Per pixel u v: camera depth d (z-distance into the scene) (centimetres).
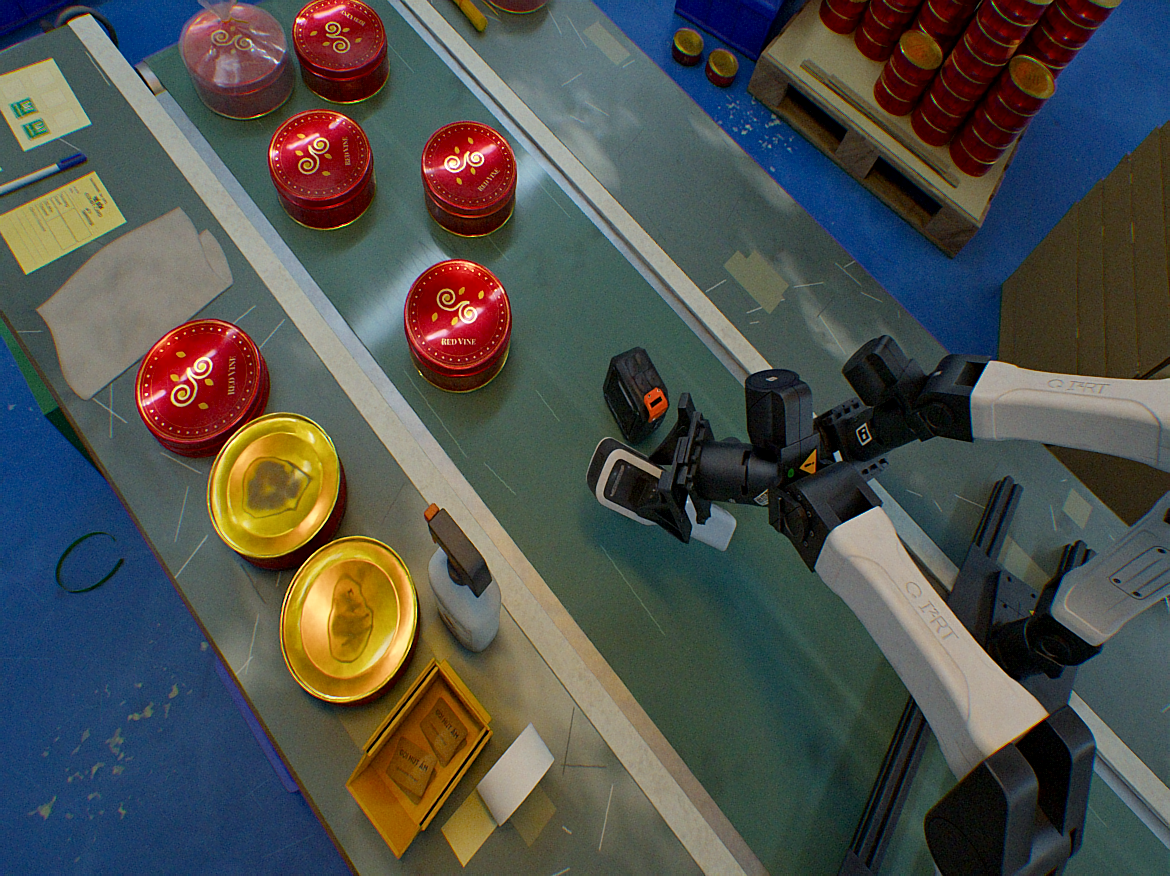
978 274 228.0
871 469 87.4
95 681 139.0
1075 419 61.8
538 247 106.7
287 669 76.8
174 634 144.6
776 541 93.7
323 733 74.9
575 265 106.5
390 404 92.5
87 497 152.6
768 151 234.3
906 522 97.8
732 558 91.6
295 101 110.2
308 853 133.4
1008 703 44.7
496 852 73.2
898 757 81.3
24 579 144.2
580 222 110.1
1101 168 261.1
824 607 91.1
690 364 102.8
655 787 78.4
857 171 233.3
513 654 81.5
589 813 76.1
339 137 101.4
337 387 91.2
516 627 82.8
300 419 83.1
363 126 110.5
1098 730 90.2
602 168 114.9
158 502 81.5
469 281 95.1
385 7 122.3
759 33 244.6
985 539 95.3
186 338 87.1
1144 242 164.5
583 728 79.6
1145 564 64.5
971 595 90.8
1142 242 165.3
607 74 124.3
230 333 88.4
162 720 138.1
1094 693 92.2
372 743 68.9
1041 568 98.5
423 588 82.8
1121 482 173.8
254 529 77.1
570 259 106.8
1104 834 85.5
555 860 73.8
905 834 81.4
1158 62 295.2
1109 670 93.9
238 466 79.6
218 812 133.6
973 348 214.5
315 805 72.3
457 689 71.9
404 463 88.7
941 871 48.7
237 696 124.2
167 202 98.1
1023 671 84.0
